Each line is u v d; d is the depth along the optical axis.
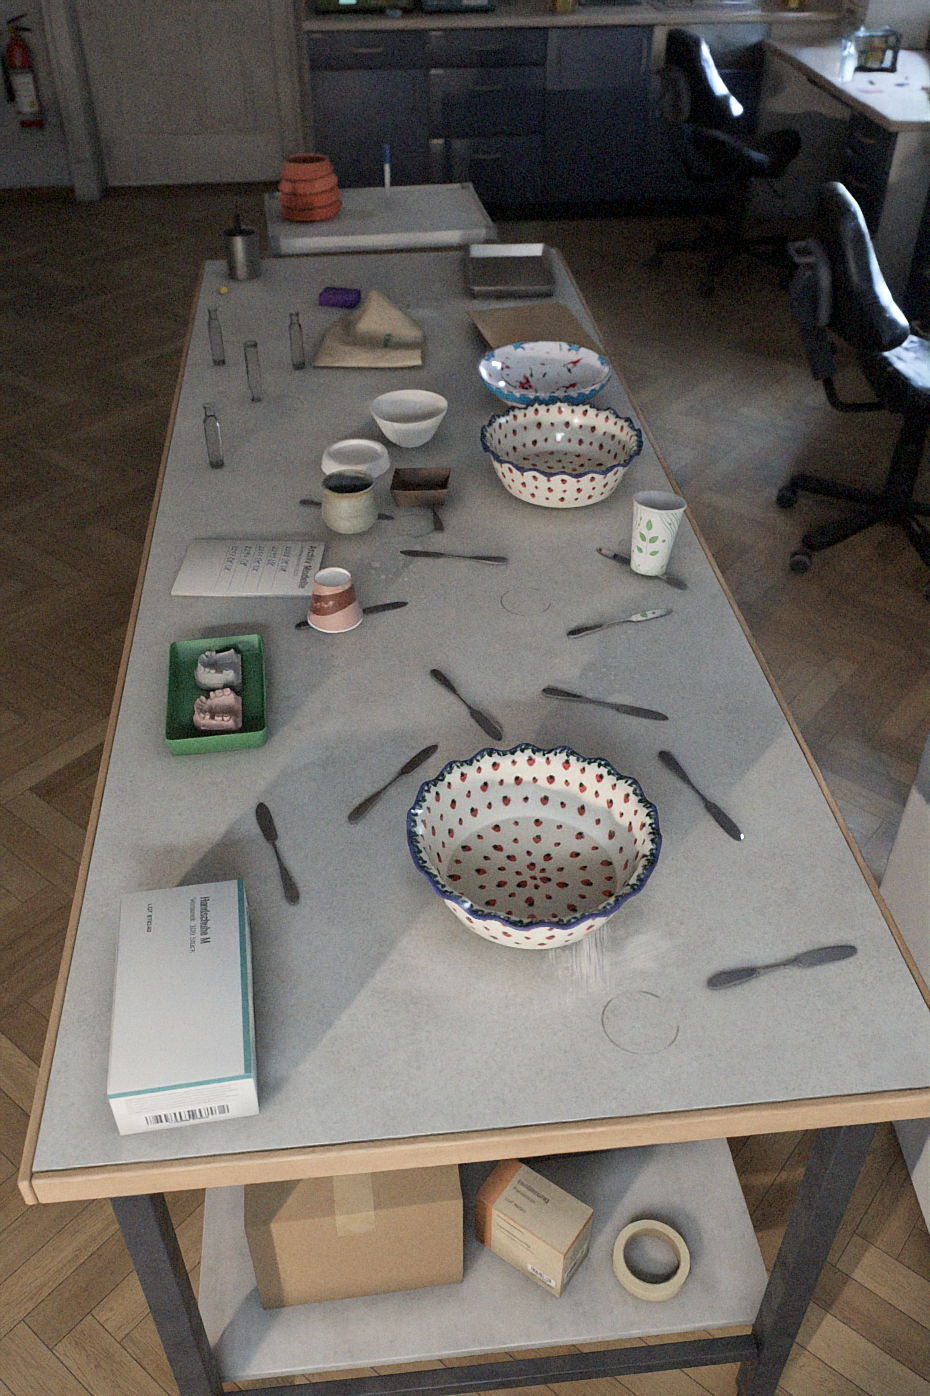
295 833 1.378
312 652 1.652
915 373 3.040
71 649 3.106
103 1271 1.842
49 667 3.046
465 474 2.052
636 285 5.185
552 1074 1.128
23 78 5.682
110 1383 1.715
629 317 4.896
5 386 4.376
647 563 1.778
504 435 2.041
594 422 2.063
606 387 2.329
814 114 5.608
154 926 1.186
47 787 2.696
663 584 1.784
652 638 1.677
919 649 3.105
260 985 1.209
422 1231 1.520
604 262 5.414
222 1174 1.066
